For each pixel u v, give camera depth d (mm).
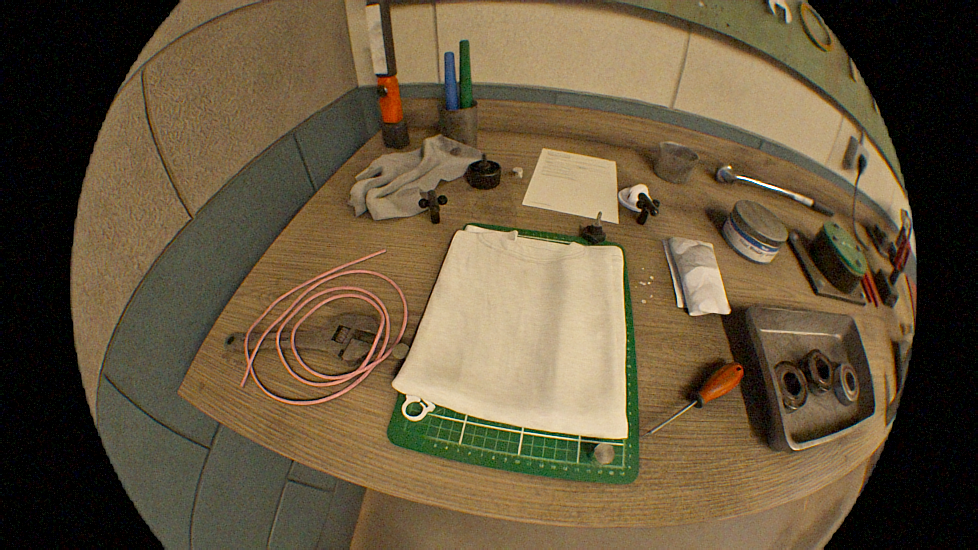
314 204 482
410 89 626
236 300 347
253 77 340
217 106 295
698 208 488
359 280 371
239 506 372
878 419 187
